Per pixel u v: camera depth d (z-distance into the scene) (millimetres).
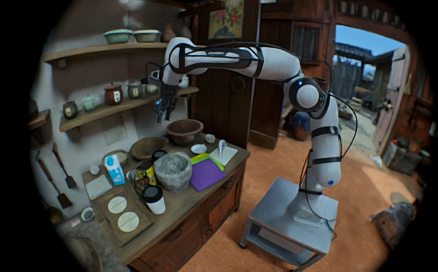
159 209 471
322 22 1862
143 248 347
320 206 606
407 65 1226
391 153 1578
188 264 709
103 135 670
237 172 898
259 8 708
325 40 1988
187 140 902
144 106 888
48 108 362
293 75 439
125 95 739
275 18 1422
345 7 2147
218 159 848
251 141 2226
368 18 1392
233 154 903
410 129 1456
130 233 369
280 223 624
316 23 1953
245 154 911
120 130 763
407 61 1213
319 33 1967
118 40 482
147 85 753
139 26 666
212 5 680
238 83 946
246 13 748
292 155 1999
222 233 968
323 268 637
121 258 281
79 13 345
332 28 1796
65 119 409
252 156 1946
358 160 1862
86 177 544
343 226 931
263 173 1647
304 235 548
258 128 2089
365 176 1508
